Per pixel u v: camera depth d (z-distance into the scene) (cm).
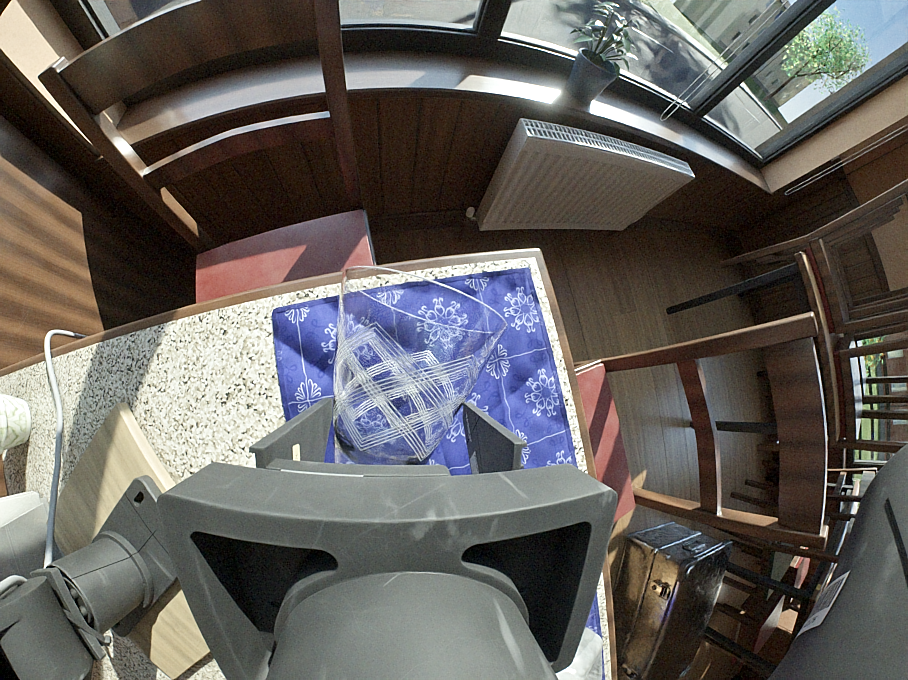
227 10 11.7
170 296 56.3
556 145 55.6
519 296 22.6
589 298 115.4
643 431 110.4
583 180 71.4
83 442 10.0
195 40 12.7
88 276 27.3
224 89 32.4
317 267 45.3
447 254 102.3
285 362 17.1
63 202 18.4
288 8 14.8
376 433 11.1
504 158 64.6
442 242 102.8
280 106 36.5
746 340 29.3
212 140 25.2
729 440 128.3
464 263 22.2
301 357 17.5
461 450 19.1
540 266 24.0
